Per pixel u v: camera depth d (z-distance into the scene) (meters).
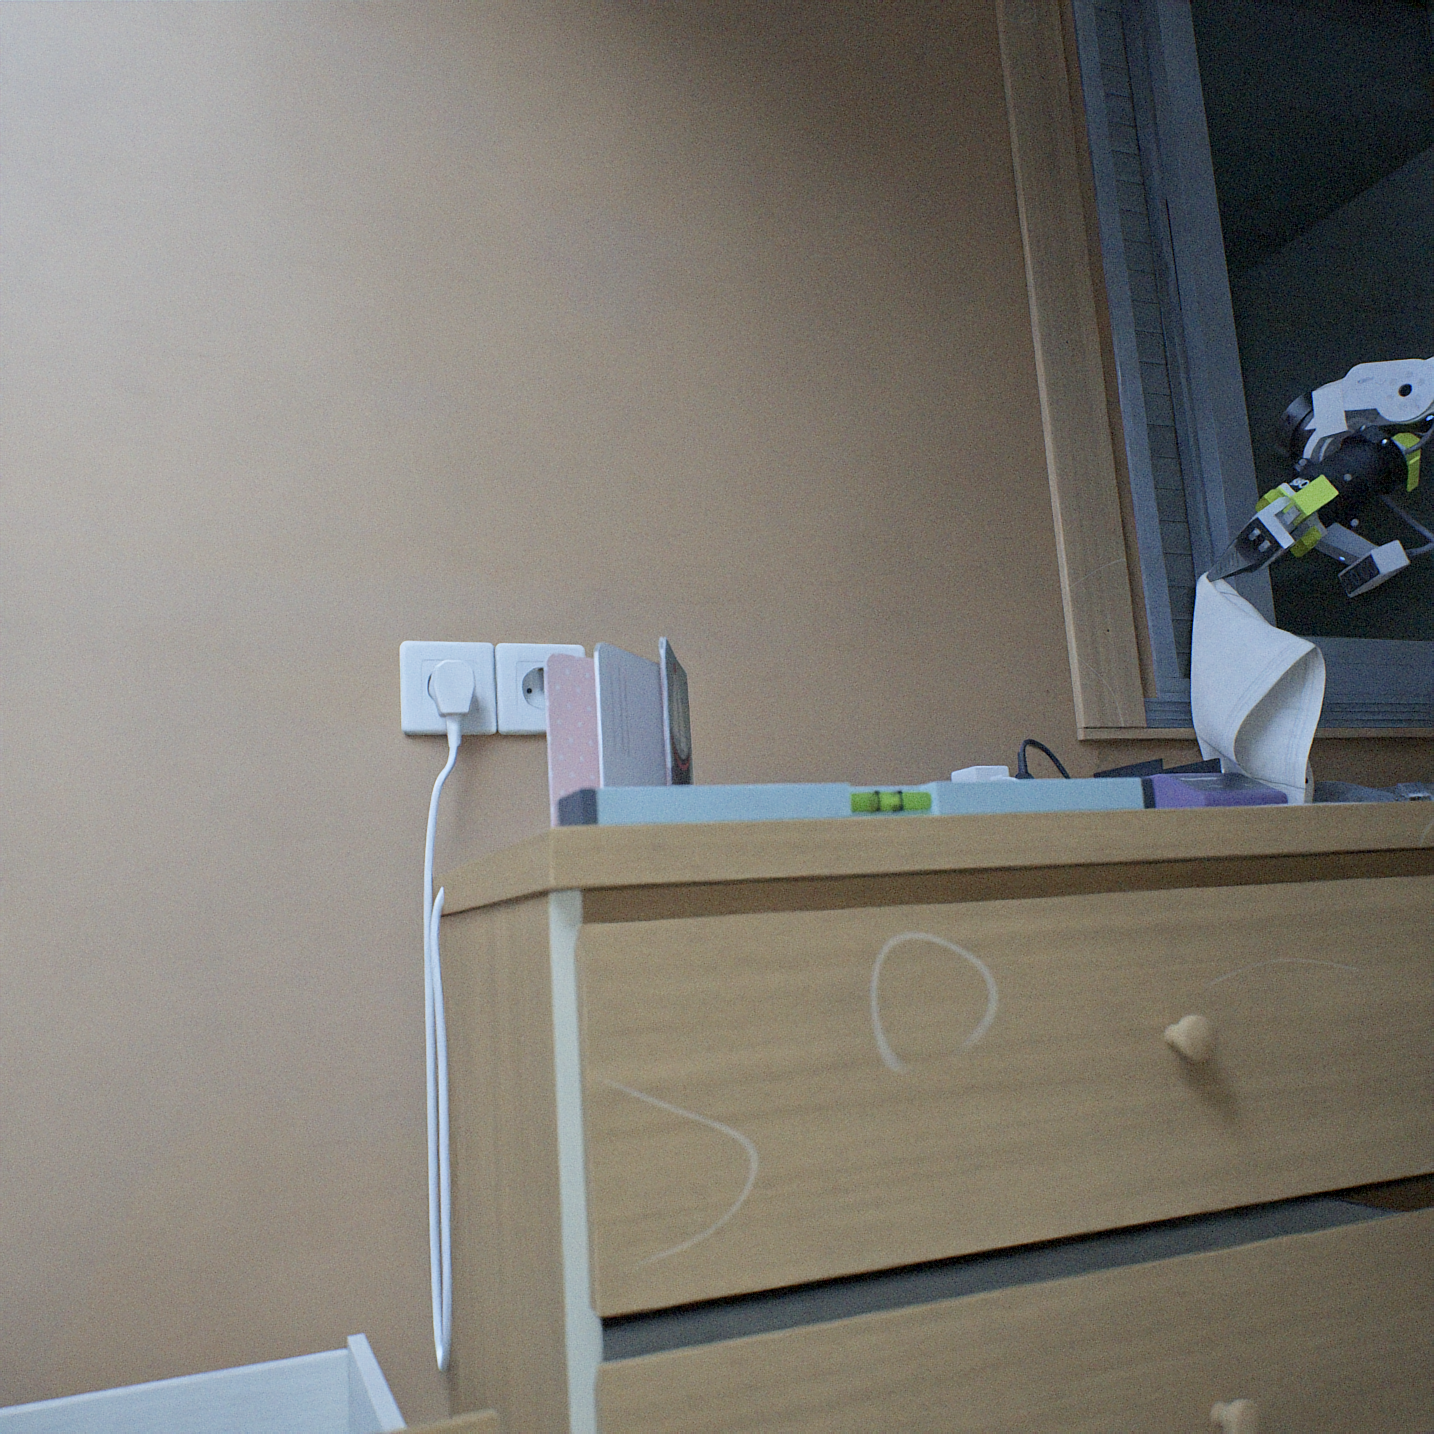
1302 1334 0.807
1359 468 1.150
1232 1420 0.751
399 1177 1.055
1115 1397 0.752
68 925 1.002
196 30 1.171
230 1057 1.026
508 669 1.158
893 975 0.751
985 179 1.476
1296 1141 0.833
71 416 1.072
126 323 1.102
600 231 1.284
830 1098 0.723
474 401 1.202
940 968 0.762
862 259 1.393
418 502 1.165
